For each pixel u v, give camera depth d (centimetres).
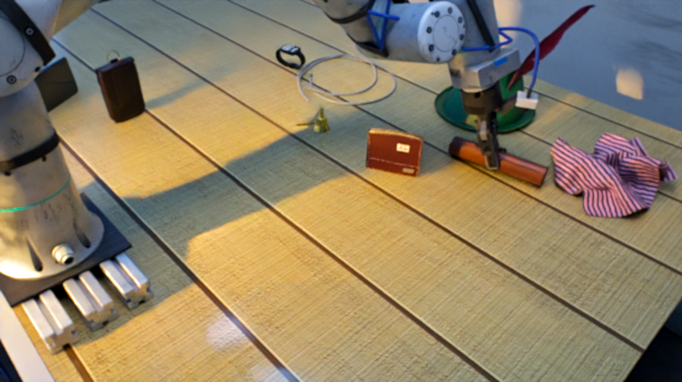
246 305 79.6
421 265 86.6
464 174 106.5
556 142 107.3
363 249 89.3
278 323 77.1
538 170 100.9
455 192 101.9
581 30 147.3
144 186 102.1
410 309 79.4
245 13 176.0
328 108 126.9
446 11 84.2
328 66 145.0
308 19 172.5
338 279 84.0
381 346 74.2
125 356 72.5
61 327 71.3
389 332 76.1
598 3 141.1
